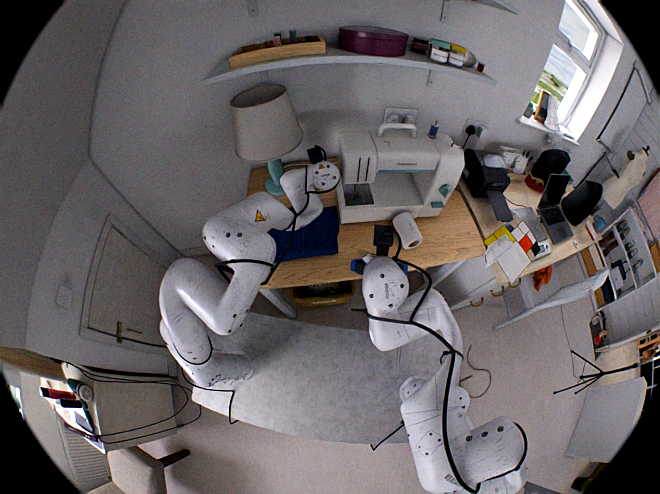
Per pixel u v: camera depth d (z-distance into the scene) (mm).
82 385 322
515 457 92
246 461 813
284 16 413
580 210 695
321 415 607
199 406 985
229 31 414
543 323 1167
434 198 676
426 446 166
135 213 987
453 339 257
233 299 307
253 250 322
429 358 697
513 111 719
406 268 504
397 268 326
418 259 704
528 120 764
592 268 1202
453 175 588
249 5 351
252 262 316
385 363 700
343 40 423
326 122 802
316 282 676
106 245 725
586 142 773
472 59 444
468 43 476
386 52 410
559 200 811
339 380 674
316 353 725
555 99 637
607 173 951
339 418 600
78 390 288
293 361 709
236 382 657
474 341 1192
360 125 830
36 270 250
